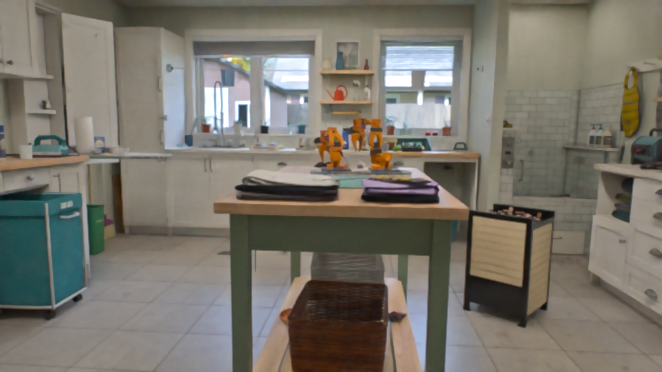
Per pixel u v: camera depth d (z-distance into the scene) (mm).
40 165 2781
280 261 3891
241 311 1532
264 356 1839
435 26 4844
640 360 2281
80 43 3827
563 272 3679
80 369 2136
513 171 4148
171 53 4719
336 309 2107
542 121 4873
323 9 4909
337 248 1489
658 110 3393
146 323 2641
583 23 4729
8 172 2586
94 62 3937
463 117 4927
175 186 4670
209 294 3108
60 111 3780
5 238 2596
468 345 2417
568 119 4855
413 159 4443
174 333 2518
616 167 3020
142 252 4118
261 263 3827
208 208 4665
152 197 4704
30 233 2587
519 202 4180
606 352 2360
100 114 4018
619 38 4095
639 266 2786
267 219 1494
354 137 2436
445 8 4813
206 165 4608
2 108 3312
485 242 2755
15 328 2556
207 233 4785
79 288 2911
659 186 2614
